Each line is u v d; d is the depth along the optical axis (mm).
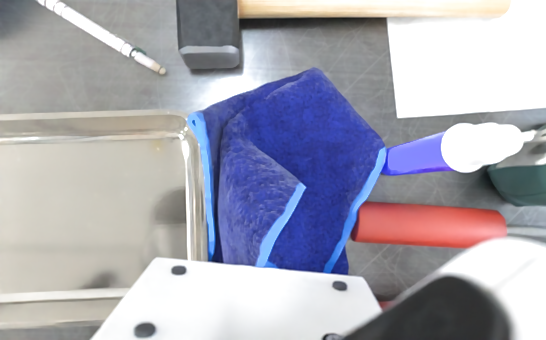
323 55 298
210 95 292
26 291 268
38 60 288
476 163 165
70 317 248
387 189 294
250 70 295
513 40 306
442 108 300
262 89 287
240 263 228
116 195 275
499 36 305
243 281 143
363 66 299
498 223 267
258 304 127
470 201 297
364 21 301
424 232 263
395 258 291
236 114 279
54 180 274
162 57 292
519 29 306
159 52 293
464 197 297
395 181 295
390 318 58
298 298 134
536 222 298
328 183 277
